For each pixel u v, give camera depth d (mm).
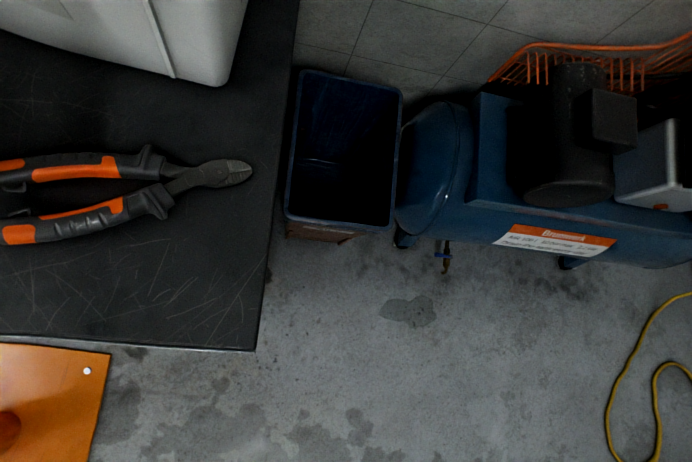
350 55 946
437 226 945
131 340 304
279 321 1201
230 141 343
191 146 335
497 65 927
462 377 1301
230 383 1146
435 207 903
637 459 1395
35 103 314
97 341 300
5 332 287
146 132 329
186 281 318
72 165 289
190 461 1093
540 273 1425
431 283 1328
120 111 327
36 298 293
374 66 980
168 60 303
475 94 1061
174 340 310
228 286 325
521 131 841
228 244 330
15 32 312
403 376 1259
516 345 1361
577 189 704
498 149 857
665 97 876
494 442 1291
